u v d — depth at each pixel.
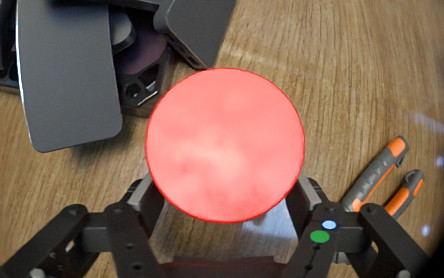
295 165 0.107
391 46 0.231
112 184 0.201
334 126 0.207
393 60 0.225
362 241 0.072
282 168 0.107
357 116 0.208
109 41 0.170
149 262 0.056
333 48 0.232
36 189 0.200
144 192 0.106
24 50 0.134
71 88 0.156
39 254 0.056
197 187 0.107
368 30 0.238
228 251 0.180
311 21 0.243
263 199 0.103
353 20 0.243
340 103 0.213
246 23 0.244
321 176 0.194
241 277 0.056
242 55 0.232
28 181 0.203
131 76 0.194
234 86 0.120
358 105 0.211
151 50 0.220
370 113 0.208
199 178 0.108
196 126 0.115
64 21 0.149
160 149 0.112
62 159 0.209
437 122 0.198
